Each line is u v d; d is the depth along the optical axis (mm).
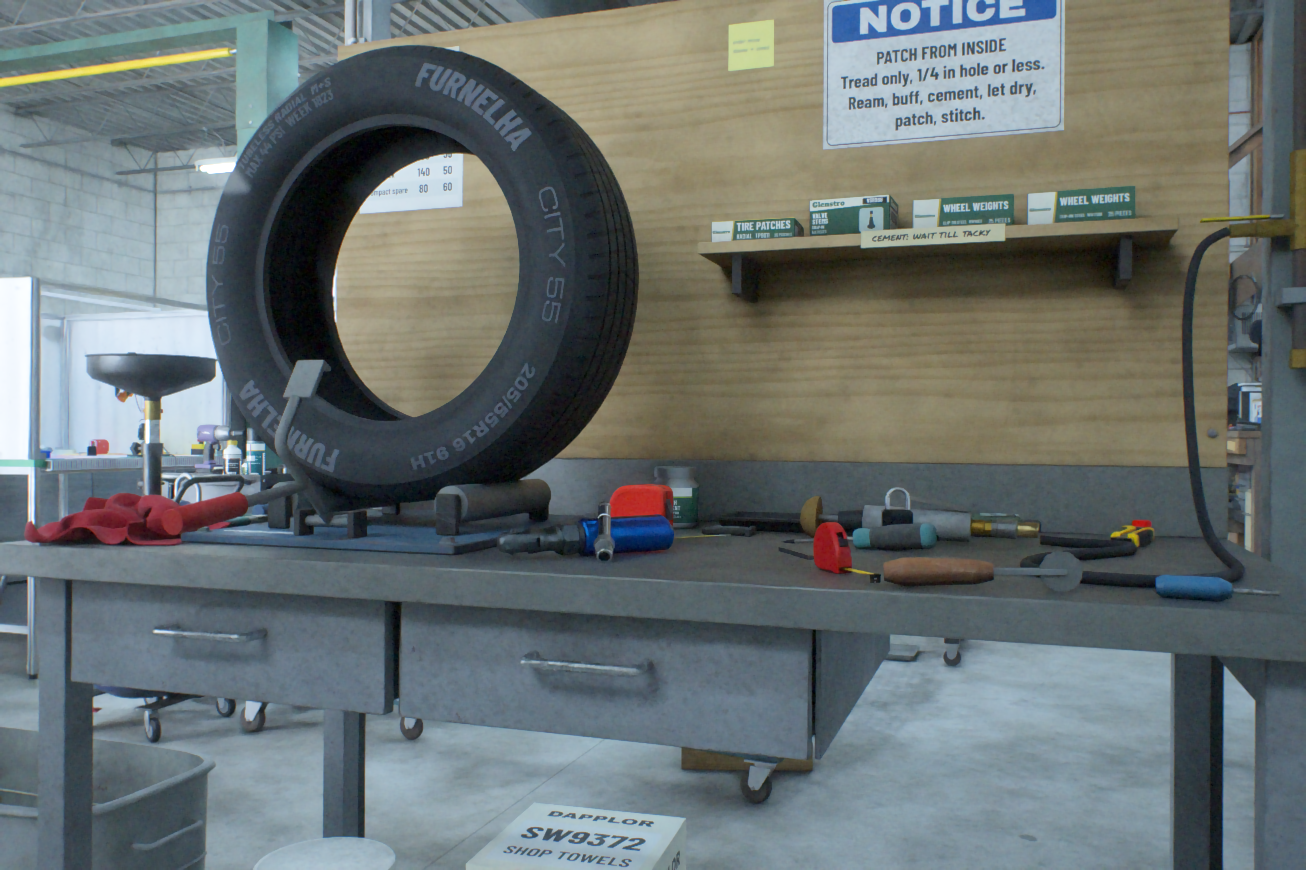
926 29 1653
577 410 1444
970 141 1632
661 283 1794
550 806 1609
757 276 1733
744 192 1748
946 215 1543
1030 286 1603
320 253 1699
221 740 3524
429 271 1940
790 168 1723
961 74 1636
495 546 1345
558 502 1842
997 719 3848
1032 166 1602
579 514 1829
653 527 1272
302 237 1708
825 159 1705
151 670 1305
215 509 1136
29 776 2066
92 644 1335
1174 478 1527
